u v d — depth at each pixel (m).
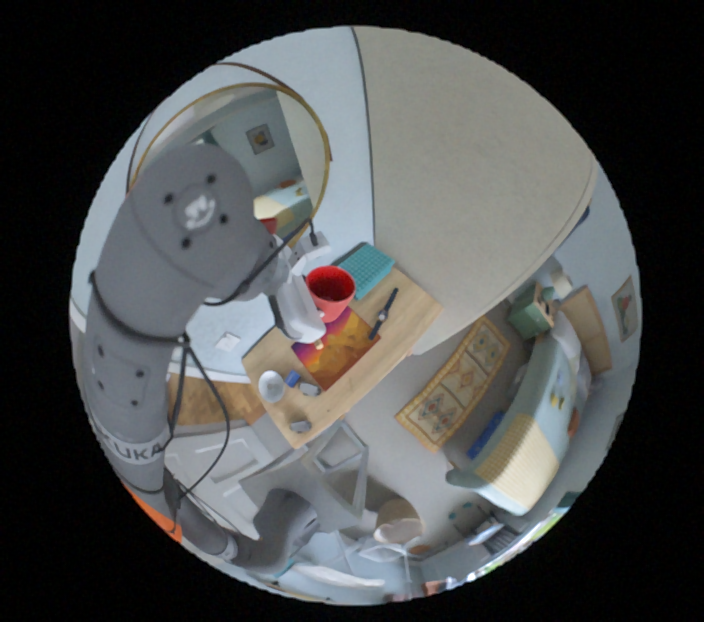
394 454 1.071
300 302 0.219
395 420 1.204
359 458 1.087
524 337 1.174
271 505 0.245
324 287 0.385
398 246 0.609
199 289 0.062
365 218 0.574
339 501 0.338
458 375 1.273
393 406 1.258
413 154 0.258
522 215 0.167
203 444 0.575
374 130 0.250
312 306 0.244
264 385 0.514
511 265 0.268
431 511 0.683
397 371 1.376
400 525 0.576
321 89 0.100
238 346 0.533
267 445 1.164
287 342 0.582
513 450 0.466
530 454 0.378
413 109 0.138
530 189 0.111
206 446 0.585
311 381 0.518
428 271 0.573
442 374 1.301
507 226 0.217
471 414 1.102
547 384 0.571
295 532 0.164
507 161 0.109
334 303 0.291
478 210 0.255
